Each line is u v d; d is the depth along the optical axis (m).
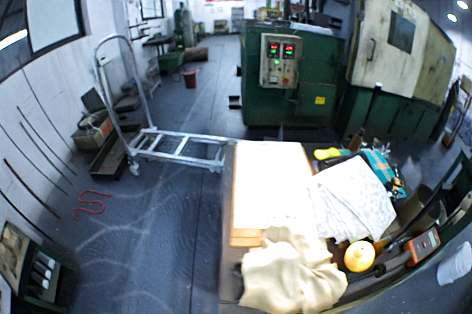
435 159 1.505
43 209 1.162
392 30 1.129
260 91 1.619
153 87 2.763
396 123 1.613
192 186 1.456
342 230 0.319
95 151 1.759
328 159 0.473
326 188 0.373
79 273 0.817
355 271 0.251
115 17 2.154
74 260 0.883
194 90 2.872
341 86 1.629
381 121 1.631
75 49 1.526
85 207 1.257
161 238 1.119
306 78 1.504
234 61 4.201
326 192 0.371
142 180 1.504
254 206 0.418
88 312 0.613
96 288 0.771
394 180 0.434
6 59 1.117
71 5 1.201
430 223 0.232
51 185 1.347
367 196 0.324
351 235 0.305
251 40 1.295
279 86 1.408
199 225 1.202
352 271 0.274
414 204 0.287
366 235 0.297
